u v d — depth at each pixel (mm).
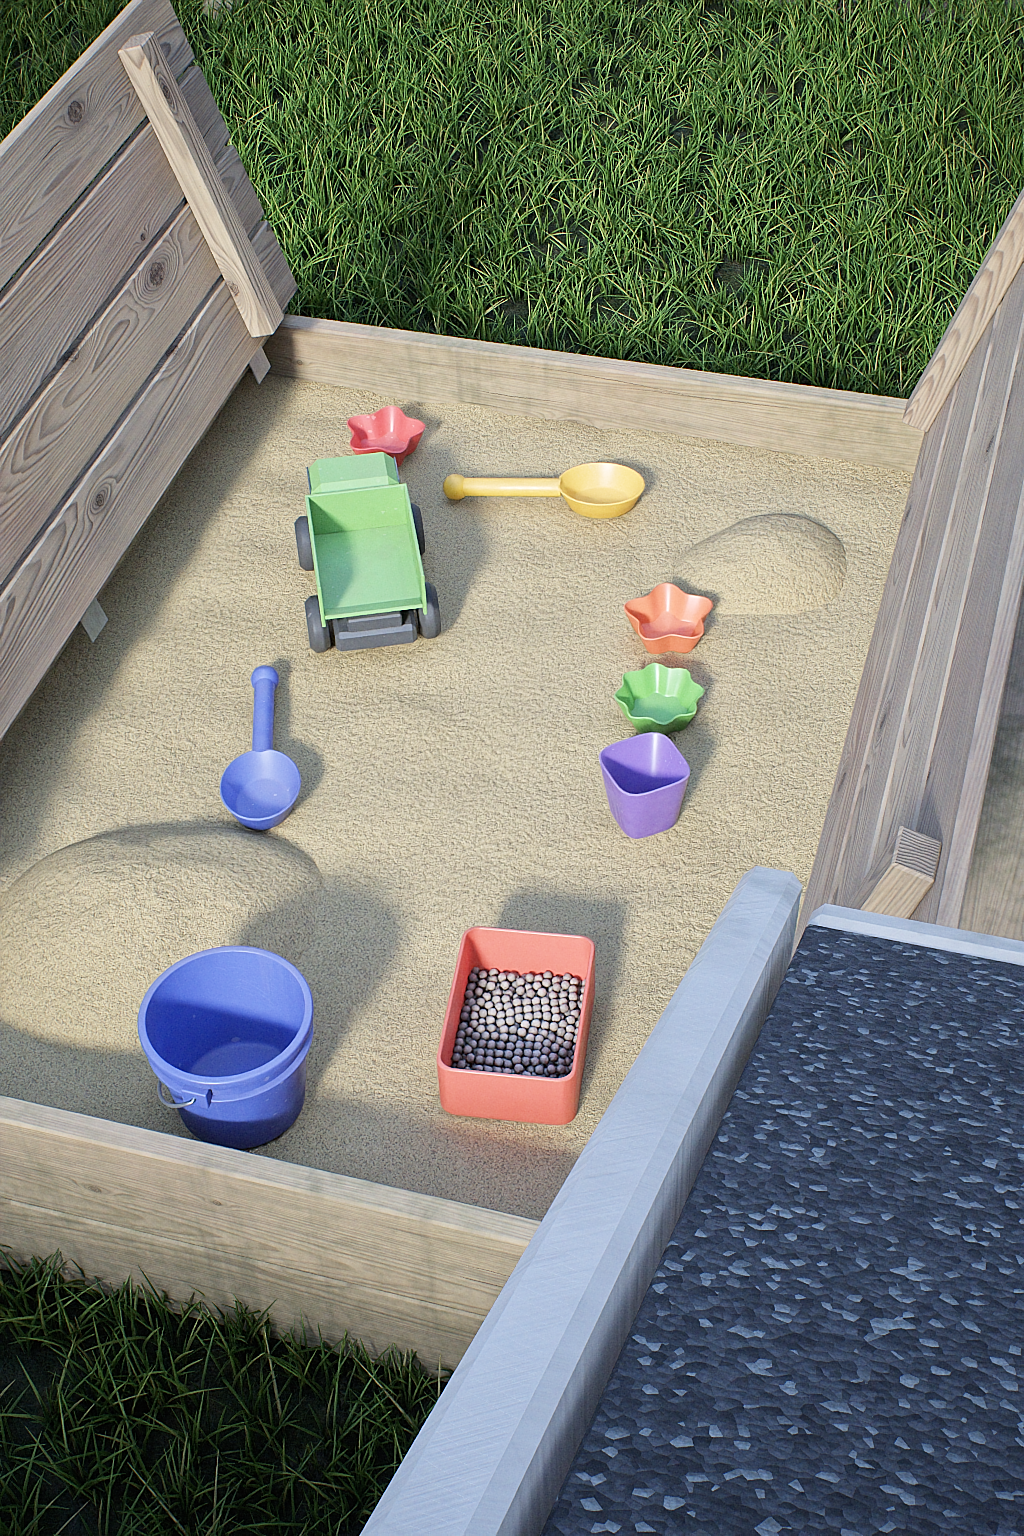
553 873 2132
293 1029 1925
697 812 2182
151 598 2460
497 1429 290
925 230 3248
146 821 2197
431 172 3448
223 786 2186
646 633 2371
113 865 2067
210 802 2213
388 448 2635
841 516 2522
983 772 1493
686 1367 326
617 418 2652
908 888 1454
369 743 2273
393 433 2657
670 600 2390
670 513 2531
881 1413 320
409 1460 283
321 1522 1845
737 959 492
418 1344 1894
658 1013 1996
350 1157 1889
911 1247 375
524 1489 288
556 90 3642
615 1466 298
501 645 2371
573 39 3794
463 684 2336
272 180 3390
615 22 3866
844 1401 322
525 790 2210
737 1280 355
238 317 2564
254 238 2610
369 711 2301
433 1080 1953
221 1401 1931
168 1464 1831
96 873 2059
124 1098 1952
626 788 2182
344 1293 1868
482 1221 1742
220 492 2592
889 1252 372
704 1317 342
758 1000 499
